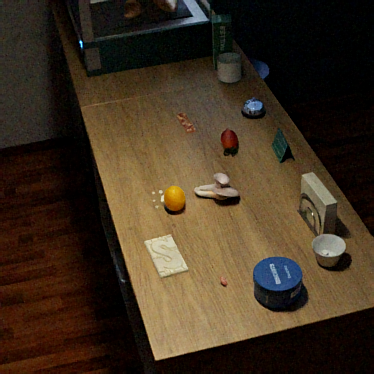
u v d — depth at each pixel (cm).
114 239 331.5
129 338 300.9
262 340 182.3
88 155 323.7
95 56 280.5
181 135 250.9
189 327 184.0
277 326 182.9
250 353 187.7
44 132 404.4
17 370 289.4
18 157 405.4
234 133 239.8
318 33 411.4
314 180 207.7
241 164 236.6
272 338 182.9
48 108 396.4
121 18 288.8
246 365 190.2
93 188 334.7
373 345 200.4
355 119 420.7
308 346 192.5
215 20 274.5
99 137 252.2
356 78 436.4
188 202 222.8
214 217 216.9
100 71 284.8
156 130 254.0
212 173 233.5
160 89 275.5
